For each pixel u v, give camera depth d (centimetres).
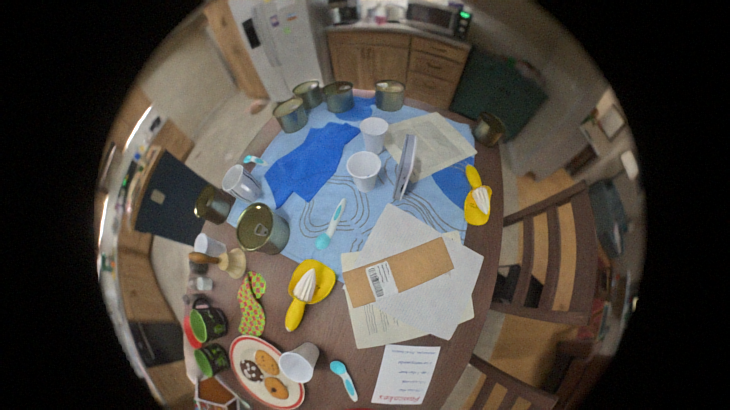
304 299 27.6
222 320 27.4
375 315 31.1
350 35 77.1
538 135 85.8
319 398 24.3
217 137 159.1
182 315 86.7
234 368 23.4
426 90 113.5
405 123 46.0
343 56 99.8
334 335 29.8
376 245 35.2
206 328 20.9
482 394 27.7
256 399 21.9
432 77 98.6
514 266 75.4
